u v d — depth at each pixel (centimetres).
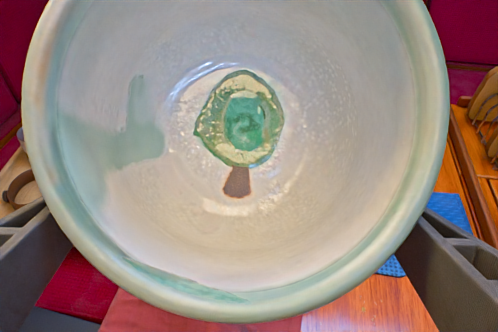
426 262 8.0
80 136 9.2
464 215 49.6
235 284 8.8
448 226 8.3
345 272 7.8
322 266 8.5
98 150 10.1
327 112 13.3
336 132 13.1
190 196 13.6
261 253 11.2
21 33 114.6
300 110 13.8
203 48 13.3
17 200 81.4
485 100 61.3
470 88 128.7
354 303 41.5
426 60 7.8
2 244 7.4
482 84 60.4
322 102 13.4
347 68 11.4
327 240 9.7
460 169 57.2
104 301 73.4
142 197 12.2
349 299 41.8
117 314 38.1
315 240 10.3
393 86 9.2
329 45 11.6
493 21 132.9
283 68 13.6
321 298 7.7
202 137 13.7
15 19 112.1
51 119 7.9
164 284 7.8
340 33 10.5
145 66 12.4
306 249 10.1
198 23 12.3
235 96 13.7
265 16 12.1
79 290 74.8
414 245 8.5
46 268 8.1
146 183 12.8
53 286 75.4
